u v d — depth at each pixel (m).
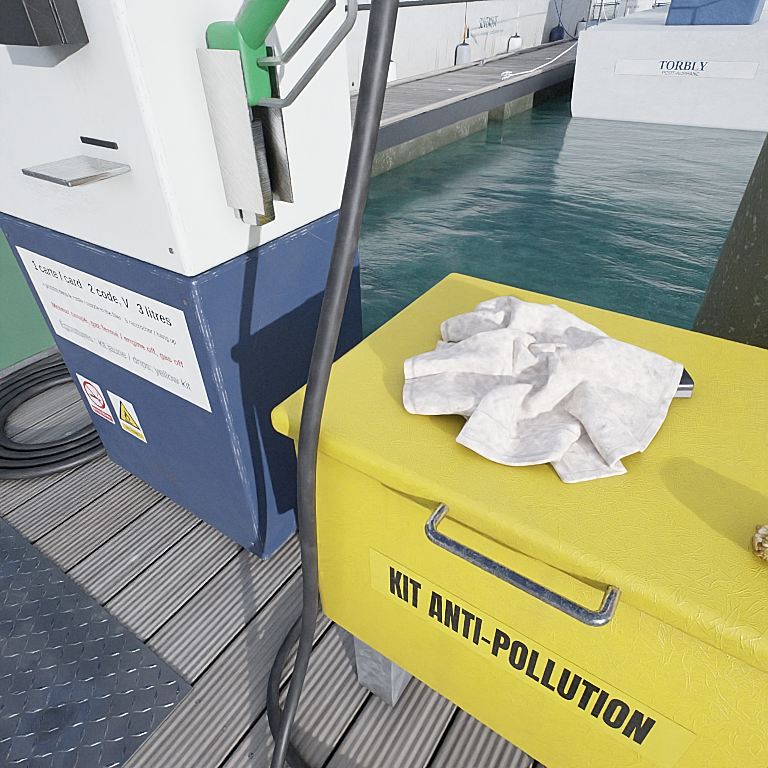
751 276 0.920
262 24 0.593
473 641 0.635
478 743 0.914
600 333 0.674
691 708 0.477
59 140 0.757
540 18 11.090
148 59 0.605
